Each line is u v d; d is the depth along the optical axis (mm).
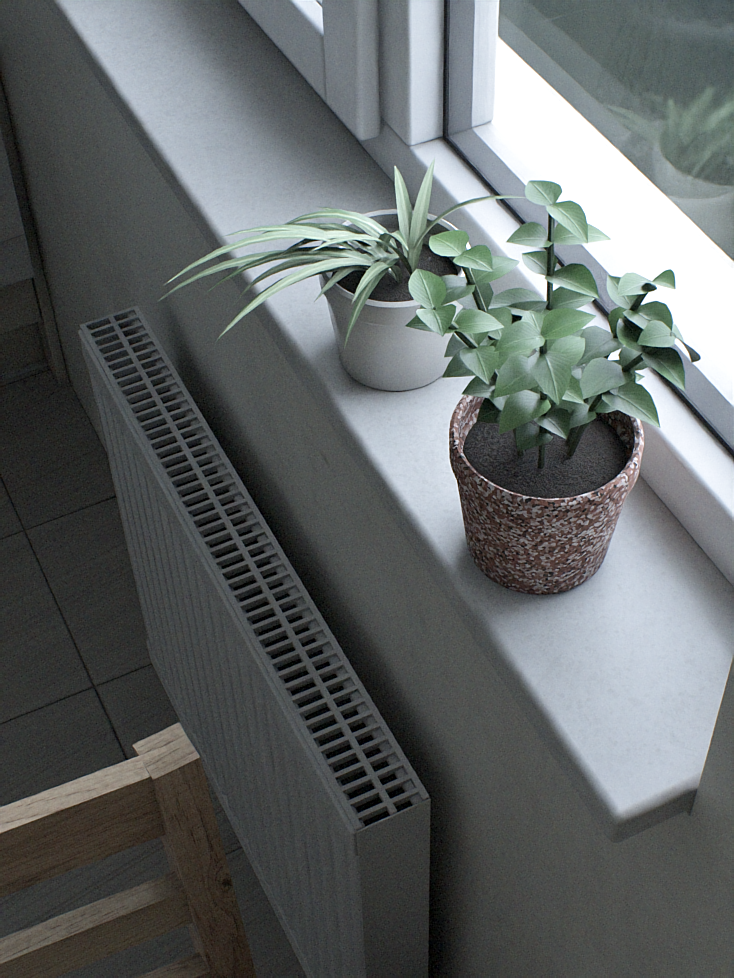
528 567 879
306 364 1046
